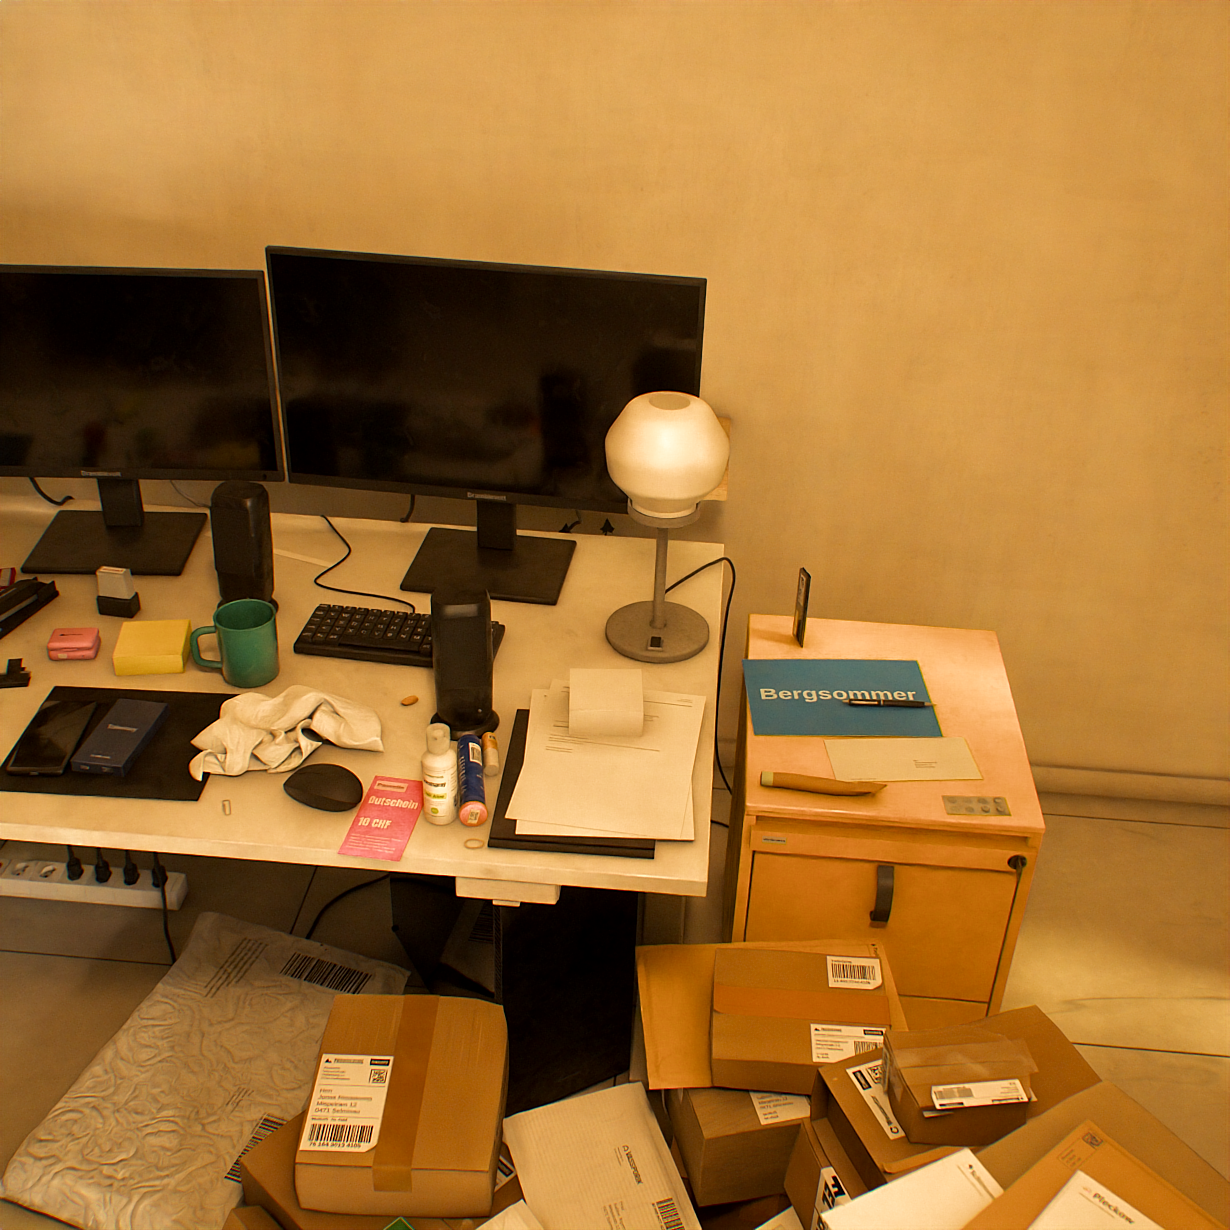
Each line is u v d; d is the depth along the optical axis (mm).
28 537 2267
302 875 2675
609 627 2065
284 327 2044
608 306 1962
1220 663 2776
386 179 2420
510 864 1657
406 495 2734
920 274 2427
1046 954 2561
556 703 1912
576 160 2376
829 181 2359
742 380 2554
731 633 2835
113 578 2045
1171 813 2908
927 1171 1301
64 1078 2264
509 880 1675
